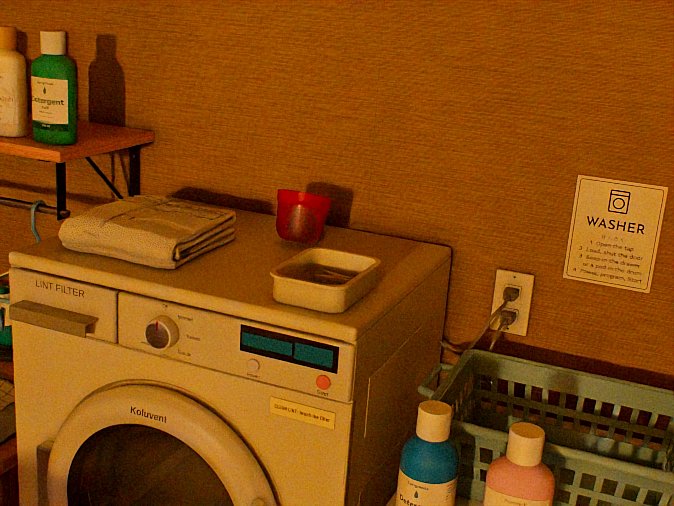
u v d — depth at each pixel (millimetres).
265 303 1317
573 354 1648
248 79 1774
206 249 1525
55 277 1444
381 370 1387
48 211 1736
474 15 1570
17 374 1531
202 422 1354
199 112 1837
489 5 1555
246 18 1744
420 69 1632
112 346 1432
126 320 1400
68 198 2026
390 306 1376
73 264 1428
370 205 1737
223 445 1345
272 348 1304
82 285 1421
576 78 1528
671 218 1522
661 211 1524
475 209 1655
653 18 1458
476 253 1675
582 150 1553
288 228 1566
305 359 1286
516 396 1713
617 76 1501
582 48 1512
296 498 1362
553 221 1603
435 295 1618
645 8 1459
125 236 1438
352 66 1682
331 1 1667
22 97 1703
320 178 1765
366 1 1641
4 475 1626
